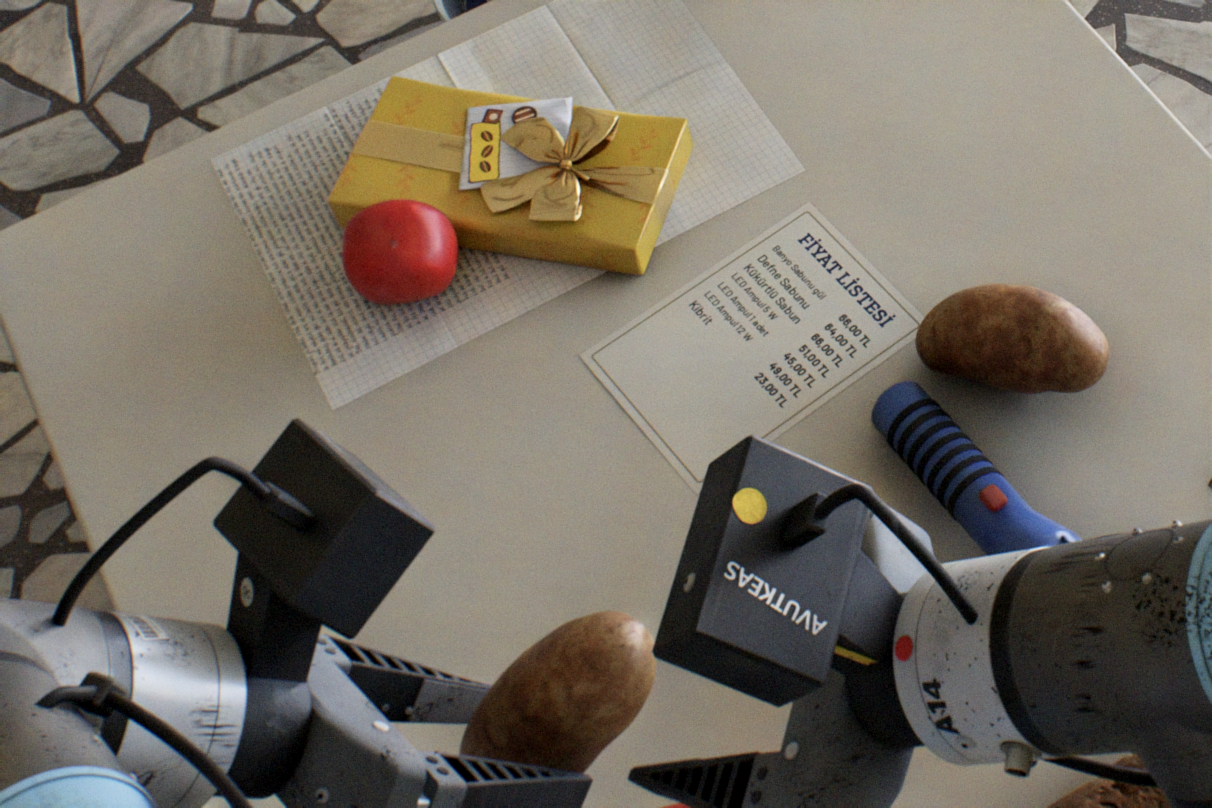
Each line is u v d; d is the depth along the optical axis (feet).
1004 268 3.930
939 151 4.117
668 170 4.023
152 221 4.118
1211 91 7.413
